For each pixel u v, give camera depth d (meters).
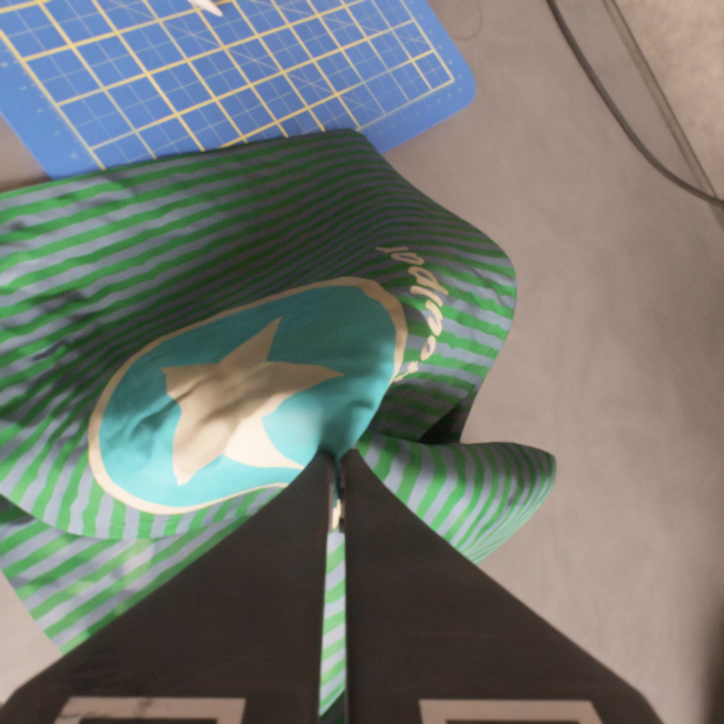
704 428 0.419
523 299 0.358
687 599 0.368
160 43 0.273
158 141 0.261
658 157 0.474
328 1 0.331
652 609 0.351
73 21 0.254
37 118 0.237
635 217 0.438
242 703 0.051
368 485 0.110
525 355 0.348
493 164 0.373
